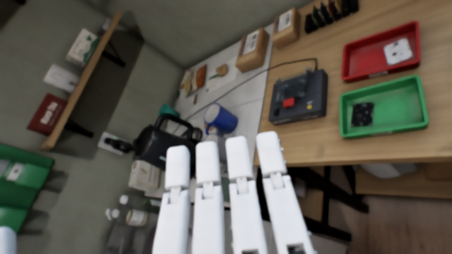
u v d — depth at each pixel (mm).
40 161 889
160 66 1324
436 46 503
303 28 826
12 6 914
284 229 111
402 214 1135
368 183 1112
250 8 953
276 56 867
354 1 684
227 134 879
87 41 979
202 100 1118
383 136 501
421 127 448
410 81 491
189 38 1185
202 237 116
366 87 541
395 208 1163
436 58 493
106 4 1093
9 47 888
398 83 503
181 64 1398
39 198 880
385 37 578
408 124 475
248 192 138
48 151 919
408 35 551
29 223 852
